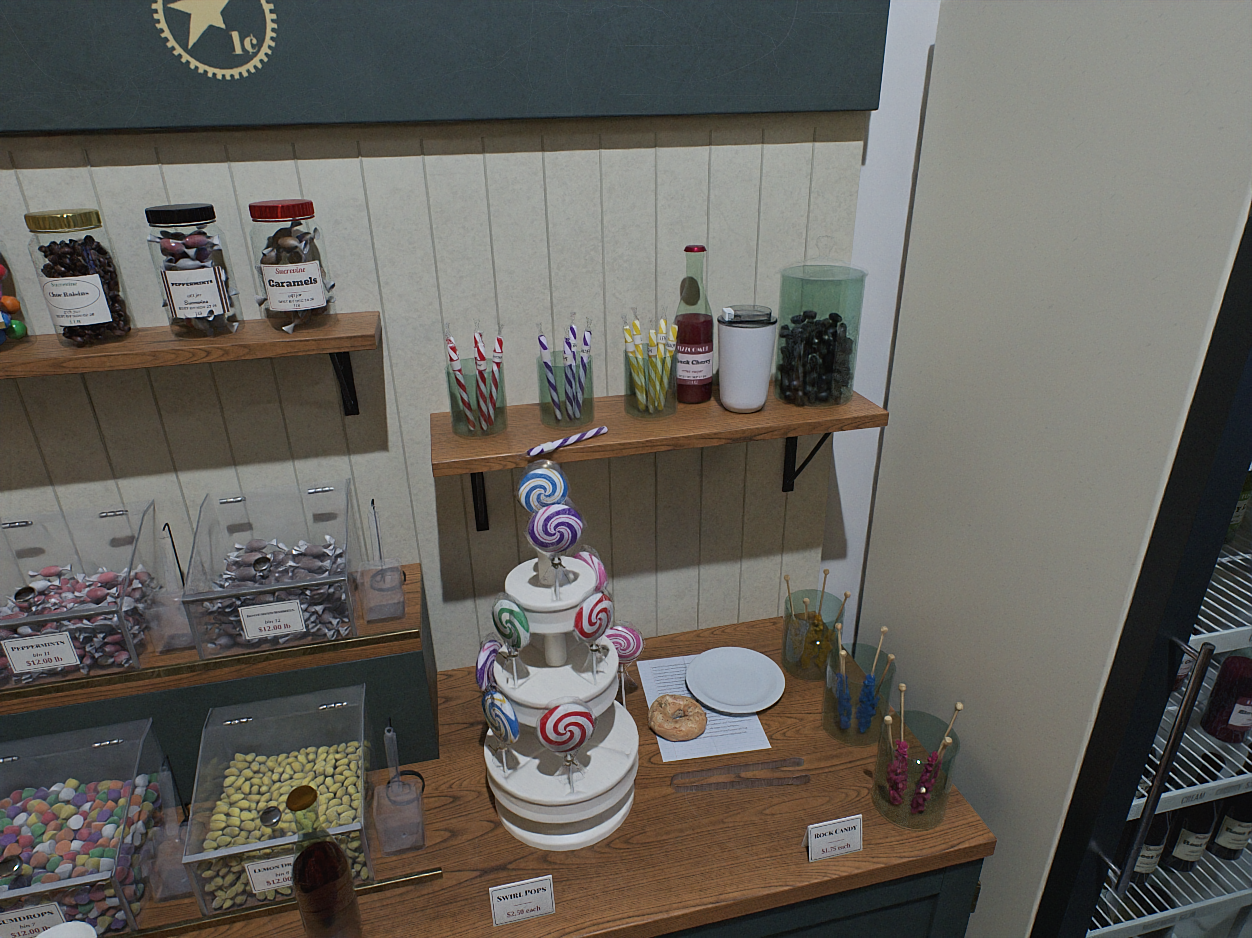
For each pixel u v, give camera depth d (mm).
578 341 1180
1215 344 752
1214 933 1474
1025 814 1101
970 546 1153
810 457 1265
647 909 950
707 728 1225
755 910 974
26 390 1036
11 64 867
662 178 1111
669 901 959
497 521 1272
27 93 880
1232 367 738
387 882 976
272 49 915
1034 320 976
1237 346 731
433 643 1337
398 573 1240
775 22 1027
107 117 906
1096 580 927
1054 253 932
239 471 1144
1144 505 849
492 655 1056
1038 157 940
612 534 1330
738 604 1454
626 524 1330
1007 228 1004
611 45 995
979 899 1232
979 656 1162
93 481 1103
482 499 1173
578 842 1026
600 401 1203
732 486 1347
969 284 1088
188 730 1062
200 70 907
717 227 1158
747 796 1103
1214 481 779
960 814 1067
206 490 1144
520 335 1156
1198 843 1283
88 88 891
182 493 1136
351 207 1035
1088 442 915
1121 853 1299
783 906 1000
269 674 1056
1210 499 788
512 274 1118
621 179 1099
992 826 1178
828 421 1115
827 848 1005
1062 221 915
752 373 1101
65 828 970
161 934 926
